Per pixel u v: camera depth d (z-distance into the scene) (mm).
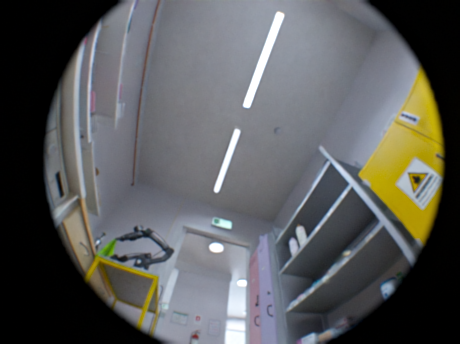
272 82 2211
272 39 1948
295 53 2048
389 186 853
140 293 1232
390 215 1193
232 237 2683
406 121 845
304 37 1961
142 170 2851
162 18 1883
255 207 3147
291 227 1860
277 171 2800
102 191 1958
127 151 2308
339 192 1641
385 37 1692
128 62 1676
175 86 2253
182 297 3596
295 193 2820
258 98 2304
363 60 2037
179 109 2390
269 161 2722
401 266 947
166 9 1837
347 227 1361
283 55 2064
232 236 2699
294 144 2585
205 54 2076
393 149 893
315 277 1705
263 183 2910
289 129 2485
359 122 1864
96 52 1166
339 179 1575
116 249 1889
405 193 750
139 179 2935
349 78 2149
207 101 2335
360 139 1776
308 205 1718
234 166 2776
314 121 2423
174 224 2526
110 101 1347
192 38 1993
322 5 1785
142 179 2933
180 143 2618
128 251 1933
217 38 1993
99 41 1129
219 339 3065
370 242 922
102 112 1388
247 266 2450
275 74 2167
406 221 696
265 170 2796
